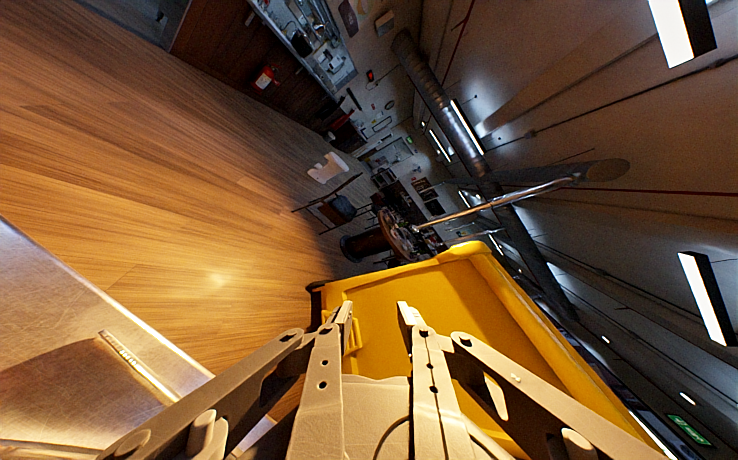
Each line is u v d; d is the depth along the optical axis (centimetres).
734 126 80.8
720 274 120.2
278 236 128.2
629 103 106.4
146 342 15.7
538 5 114.8
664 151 106.2
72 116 74.7
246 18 147.8
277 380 6.9
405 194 670.7
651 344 232.2
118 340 14.7
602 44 90.9
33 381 11.4
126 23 129.3
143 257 67.5
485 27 156.3
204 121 135.3
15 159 57.2
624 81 102.4
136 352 15.0
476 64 192.3
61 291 13.9
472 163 274.4
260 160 164.3
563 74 114.4
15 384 11.0
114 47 109.9
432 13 181.9
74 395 12.1
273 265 111.0
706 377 186.7
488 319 61.3
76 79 83.7
